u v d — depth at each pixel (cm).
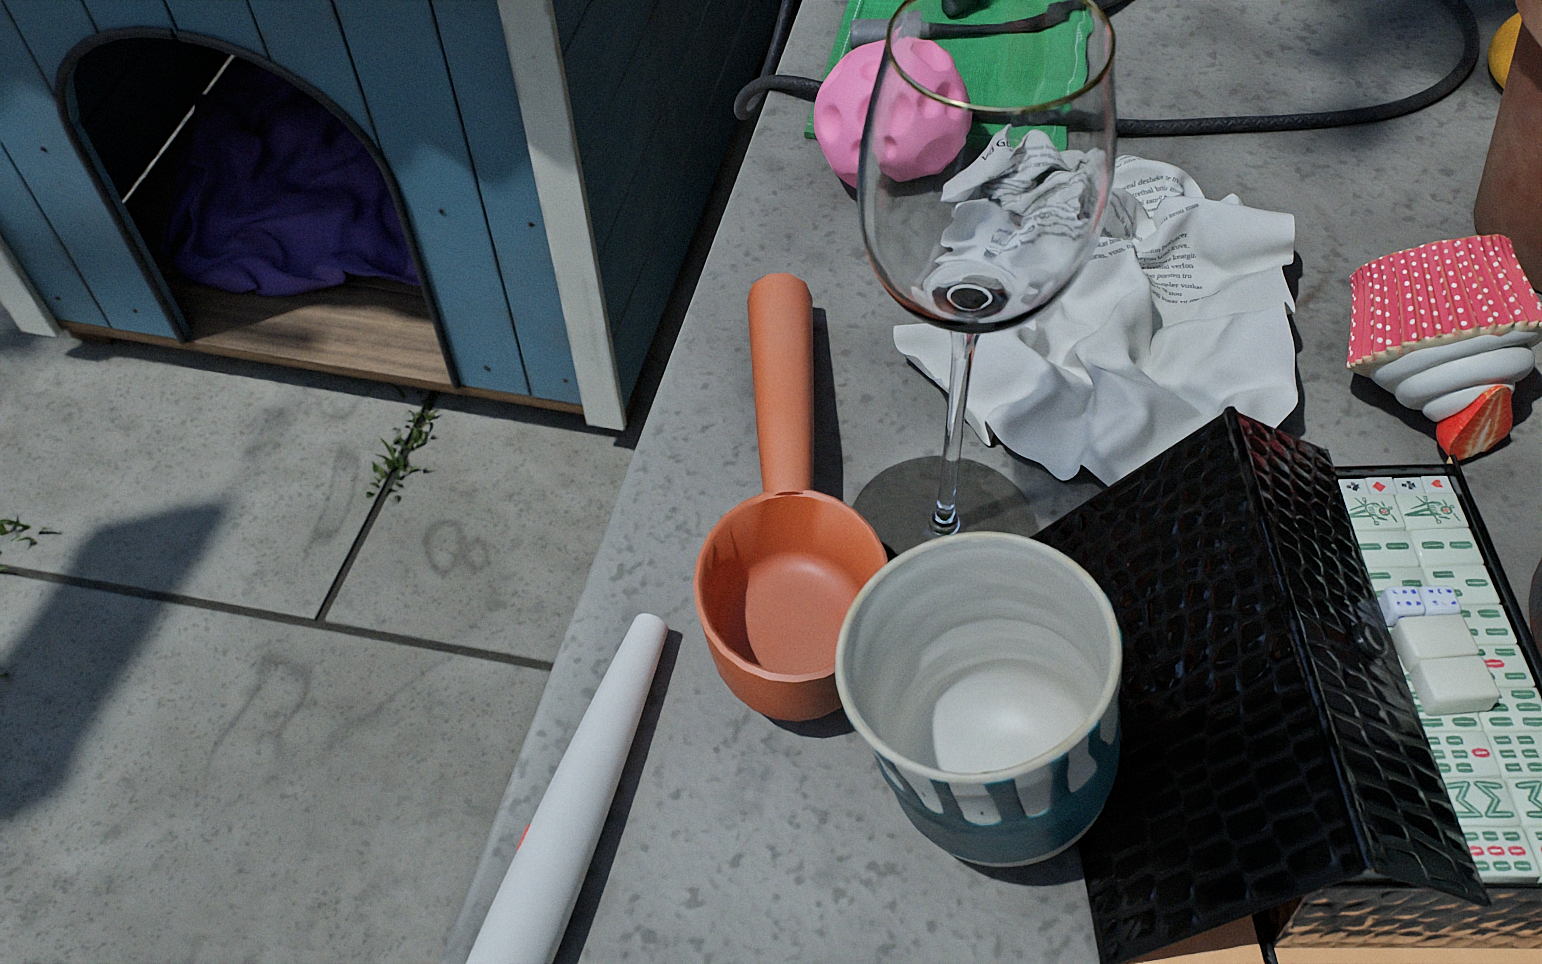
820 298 64.1
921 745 48.7
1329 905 43.1
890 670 45.6
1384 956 45.7
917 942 46.5
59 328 174.1
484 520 162.6
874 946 46.4
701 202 181.3
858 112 63.5
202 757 145.8
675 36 158.2
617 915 47.3
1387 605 47.1
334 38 129.8
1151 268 64.1
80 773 145.3
